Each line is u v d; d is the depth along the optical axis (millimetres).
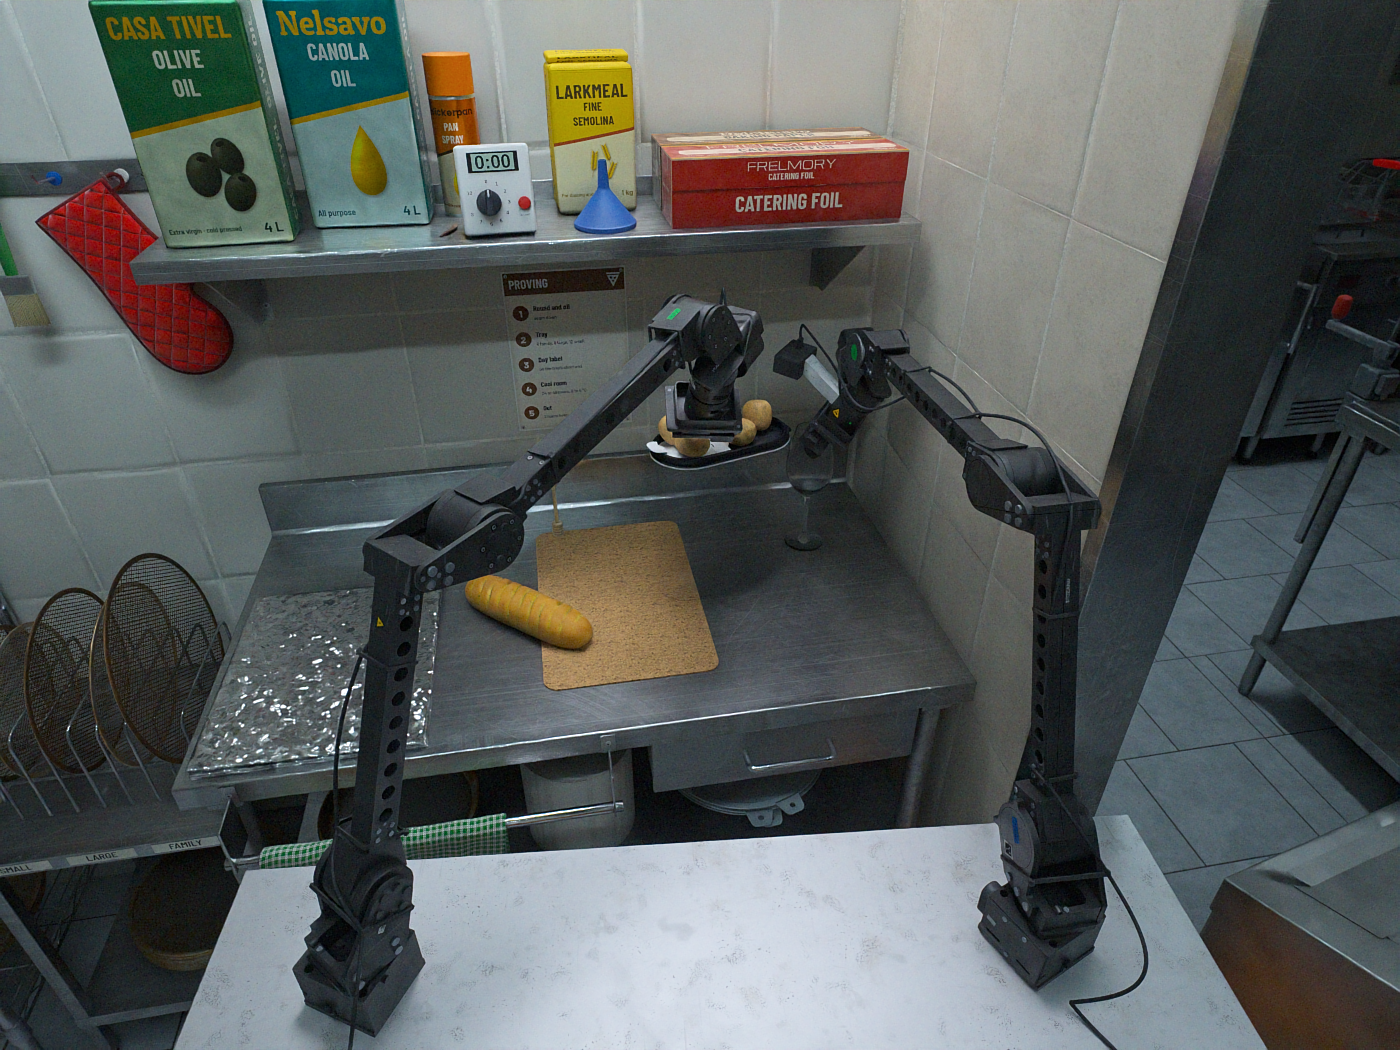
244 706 1226
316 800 1598
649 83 1343
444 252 1182
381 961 920
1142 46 854
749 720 1241
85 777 1518
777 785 1595
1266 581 2976
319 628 1368
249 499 1593
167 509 1575
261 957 1008
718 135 1350
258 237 1181
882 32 1363
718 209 1247
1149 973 990
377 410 1546
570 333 1531
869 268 1569
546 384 1574
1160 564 1024
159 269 1130
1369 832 1378
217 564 1653
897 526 1597
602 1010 957
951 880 1090
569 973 992
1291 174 787
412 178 1231
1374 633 2442
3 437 1455
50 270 1333
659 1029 940
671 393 1218
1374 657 2358
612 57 1237
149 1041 1723
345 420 1545
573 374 1573
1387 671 2312
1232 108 749
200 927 1714
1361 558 3088
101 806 1466
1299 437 3861
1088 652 1085
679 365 1048
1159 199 852
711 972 992
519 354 1535
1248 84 735
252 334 1438
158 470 1533
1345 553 3114
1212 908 1344
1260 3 711
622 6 1282
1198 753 2337
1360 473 3593
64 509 1541
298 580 1497
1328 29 723
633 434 1662
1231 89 748
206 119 1096
